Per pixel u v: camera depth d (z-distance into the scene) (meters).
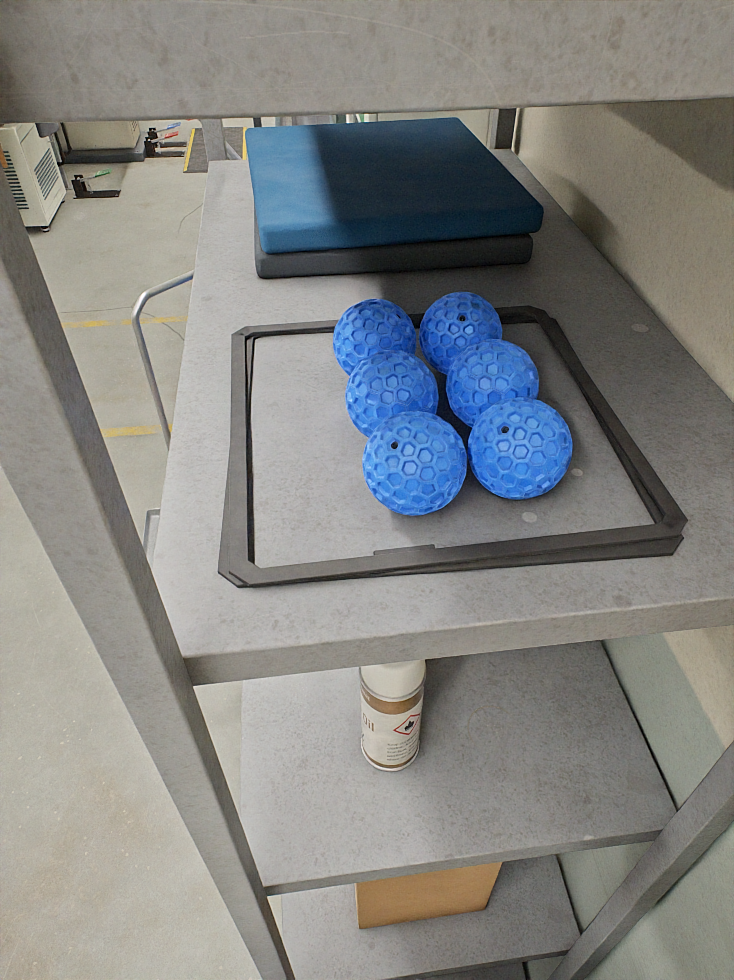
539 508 0.459
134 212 4.720
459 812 0.699
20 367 0.207
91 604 0.288
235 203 0.861
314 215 0.679
